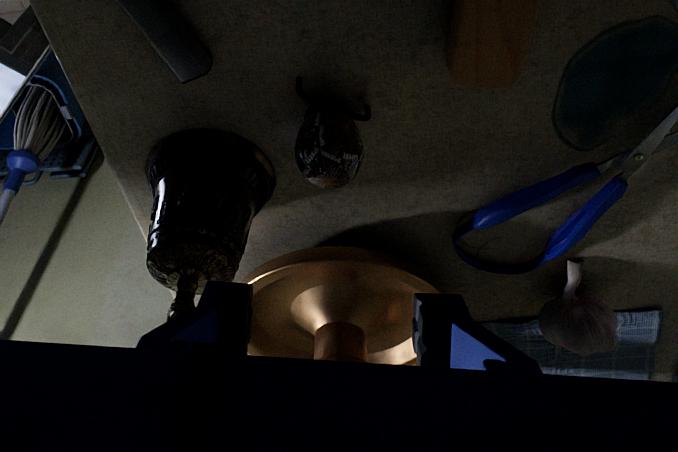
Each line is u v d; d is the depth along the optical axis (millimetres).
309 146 333
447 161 400
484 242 449
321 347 441
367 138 391
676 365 541
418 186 416
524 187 412
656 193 409
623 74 350
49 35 354
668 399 117
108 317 1052
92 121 394
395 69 356
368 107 372
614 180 387
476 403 114
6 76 521
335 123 339
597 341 427
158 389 116
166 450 102
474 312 506
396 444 104
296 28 342
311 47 350
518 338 525
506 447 104
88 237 1216
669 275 462
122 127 396
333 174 327
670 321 500
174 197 367
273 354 504
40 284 1136
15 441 103
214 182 374
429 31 339
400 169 407
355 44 347
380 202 428
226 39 349
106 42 355
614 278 468
